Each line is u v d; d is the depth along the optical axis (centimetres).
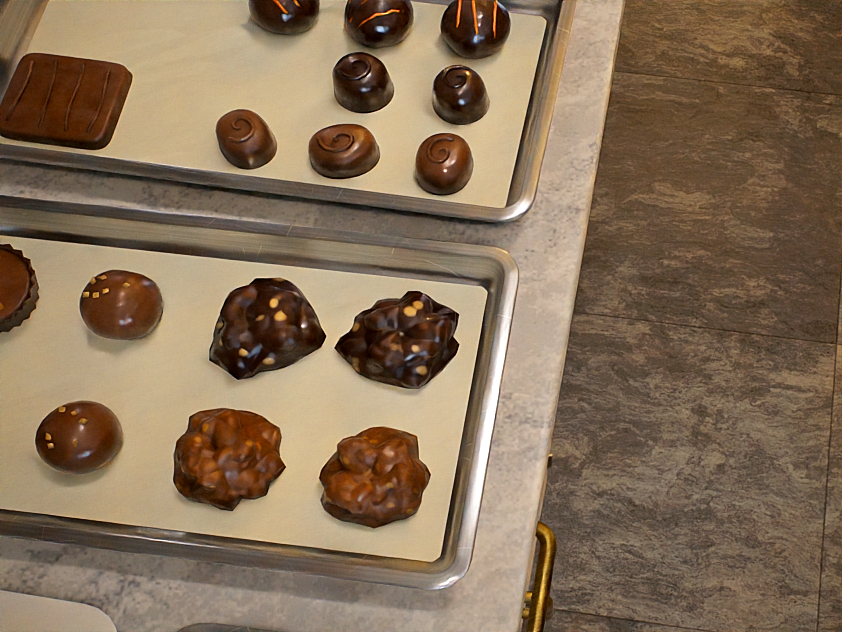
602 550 141.3
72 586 52.1
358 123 61.0
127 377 55.6
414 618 51.2
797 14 172.5
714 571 140.0
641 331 152.7
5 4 62.3
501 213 56.5
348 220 59.2
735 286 155.0
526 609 89.7
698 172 162.1
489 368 53.3
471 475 51.3
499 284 56.4
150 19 64.0
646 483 144.5
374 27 60.9
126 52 63.2
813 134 164.2
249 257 58.0
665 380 149.9
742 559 140.5
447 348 54.7
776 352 151.1
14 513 53.0
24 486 53.5
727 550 141.0
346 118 61.2
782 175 161.6
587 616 138.2
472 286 57.1
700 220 159.1
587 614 138.3
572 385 149.9
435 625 51.0
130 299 54.3
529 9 63.6
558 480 144.9
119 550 50.4
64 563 52.5
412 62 62.5
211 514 52.8
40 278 57.8
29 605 51.0
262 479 52.5
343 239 56.1
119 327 54.4
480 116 60.8
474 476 51.2
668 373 150.3
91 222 57.5
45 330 56.7
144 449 54.1
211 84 62.2
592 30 63.6
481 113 60.6
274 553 50.8
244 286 55.4
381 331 54.3
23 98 61.2
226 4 64.3
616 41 63.7
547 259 58.1
